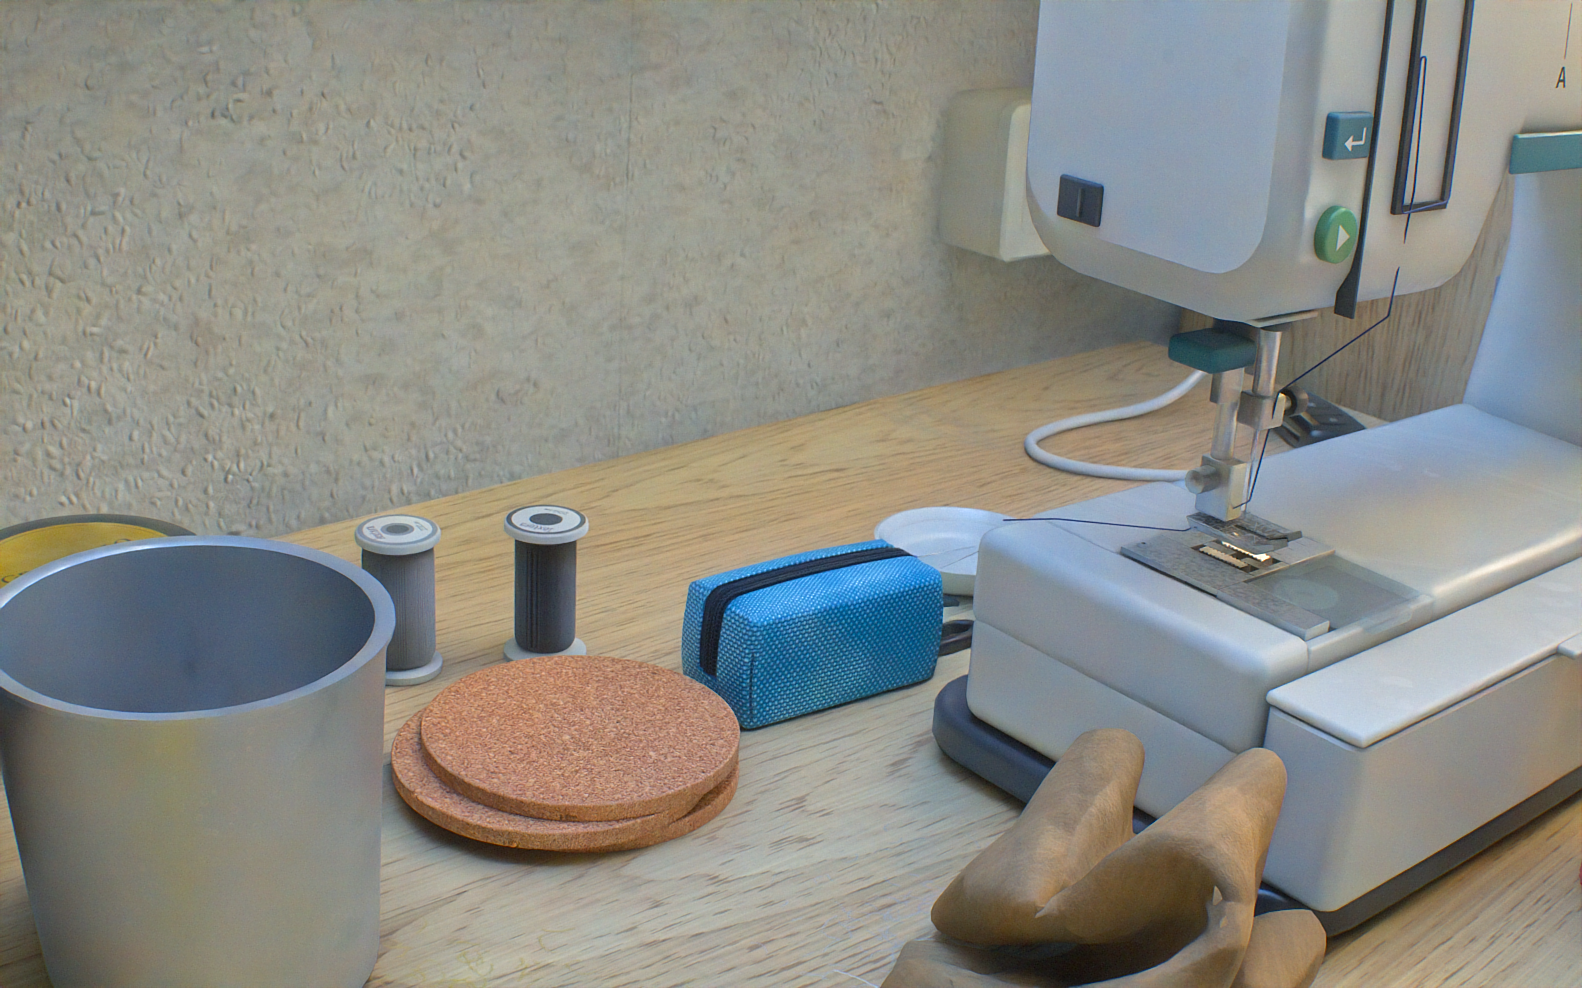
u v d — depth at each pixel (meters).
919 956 0.511
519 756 0.571
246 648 0.509
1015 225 0.977
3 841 0.529
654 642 0.694
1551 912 0.547
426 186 0.787
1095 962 0.505
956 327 1.040
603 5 0.819
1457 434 0.709
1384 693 0.510
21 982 0.467
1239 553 0.579
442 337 0.816
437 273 0.804
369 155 0.763
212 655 0.509
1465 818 0.543
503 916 0.521
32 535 0.618
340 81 0.743
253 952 0.440
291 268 0.755
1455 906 0.550
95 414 0.713
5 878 0.511
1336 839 0.498
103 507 0.727
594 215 0.852
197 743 0.412
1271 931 0.492
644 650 0.687
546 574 0.654
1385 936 0.534
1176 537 0.586
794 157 0.922
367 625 0.479
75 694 0.488
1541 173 0.706
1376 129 0.477
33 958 0.477
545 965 0.500
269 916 0.439
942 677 0.682
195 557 0.500
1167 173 0.496
